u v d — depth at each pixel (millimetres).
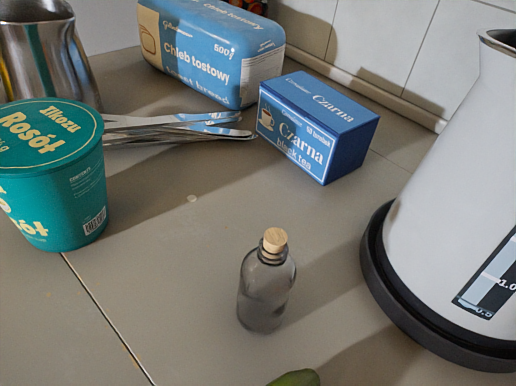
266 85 435
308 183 425
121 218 358
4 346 262
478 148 227
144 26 530
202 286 313
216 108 522
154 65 566
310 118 397
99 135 279
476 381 278
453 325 277
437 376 278
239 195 398
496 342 273
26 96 399
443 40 479
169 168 418
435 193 261
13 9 409
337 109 410
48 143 266
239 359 272
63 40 385
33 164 248
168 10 495
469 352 271
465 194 238
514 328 259
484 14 435
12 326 273
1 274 302
